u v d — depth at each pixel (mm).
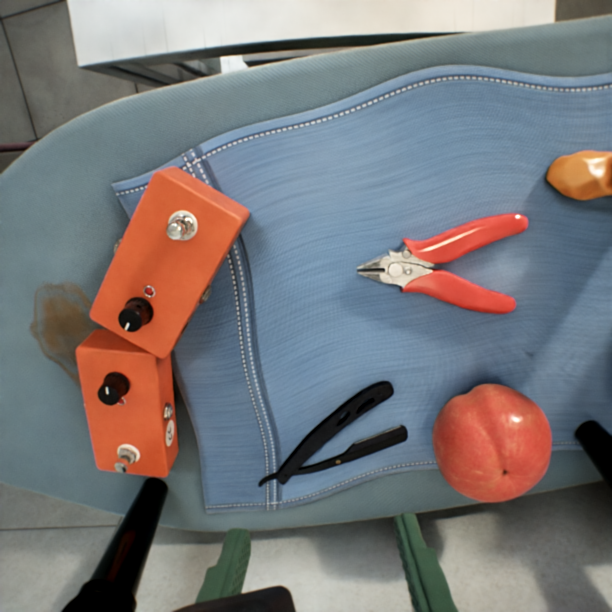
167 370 326
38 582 402
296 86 267
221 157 281
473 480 281
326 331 325
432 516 409
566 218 289
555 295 309
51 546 445
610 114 261
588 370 331
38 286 320
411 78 260
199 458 373
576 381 334
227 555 211
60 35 981
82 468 384
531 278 305
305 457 357
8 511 507
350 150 277
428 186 285
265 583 372
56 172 289
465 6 308
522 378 335
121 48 326
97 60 329
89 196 295
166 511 399
